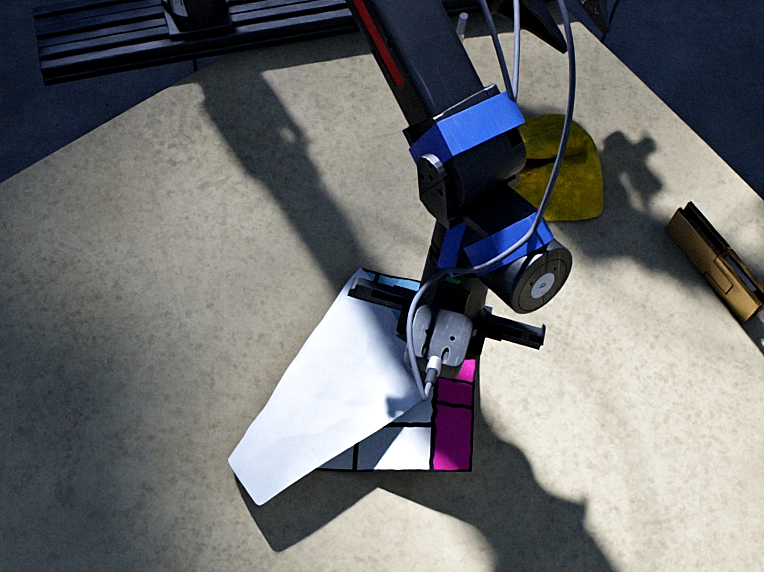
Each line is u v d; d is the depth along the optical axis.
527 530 0.996
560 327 1.082
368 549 0.993
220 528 1.004
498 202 0.854
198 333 1.088
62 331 1.092
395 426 1.016
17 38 2.363
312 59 1.228
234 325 1.090
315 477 1.023
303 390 1.019
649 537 0.990
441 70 0.813
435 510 1.006
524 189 1.143
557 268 0.846
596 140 1.175
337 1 1.223
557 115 1.158
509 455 1.027
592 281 1.103
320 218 1.140
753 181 2.170
